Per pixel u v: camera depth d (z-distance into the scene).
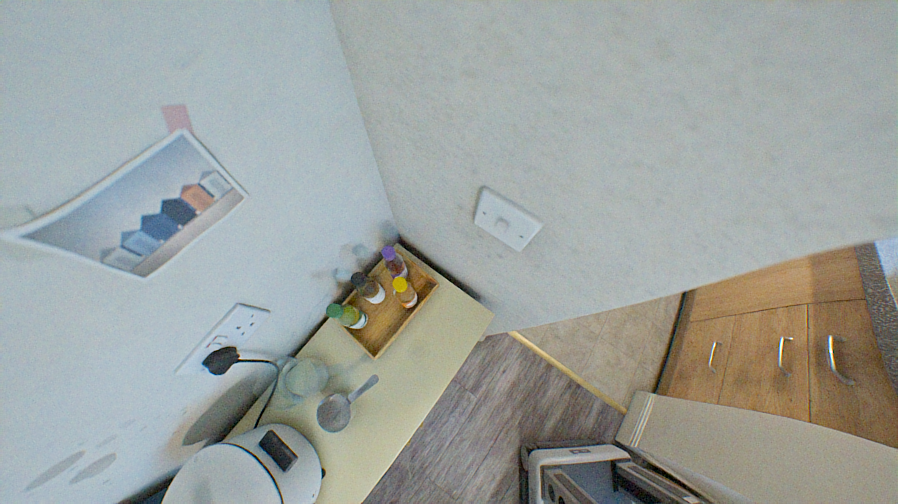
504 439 1.174
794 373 0.674
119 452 0.278
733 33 0.086
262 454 0.359
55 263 0.149
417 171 0.374
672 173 0.150
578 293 0.345
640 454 1.048
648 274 0.230
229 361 0.355
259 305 0.394
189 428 0.388
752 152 0.110
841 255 0.734
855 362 0.584
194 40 0.155
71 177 0.136
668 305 1.467
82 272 0.165
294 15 0.202
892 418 0.509
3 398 0.165
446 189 0.361
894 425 0.504
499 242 0.381
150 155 0.169
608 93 0.141
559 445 1.070
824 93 0.081
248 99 0.215
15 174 0.119
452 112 0.238
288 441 0.433
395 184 0.465
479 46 0.170
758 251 0.141
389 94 0.275
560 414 1.220
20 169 0.119
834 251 0.757
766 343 0.807
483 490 1.073
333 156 0.352
